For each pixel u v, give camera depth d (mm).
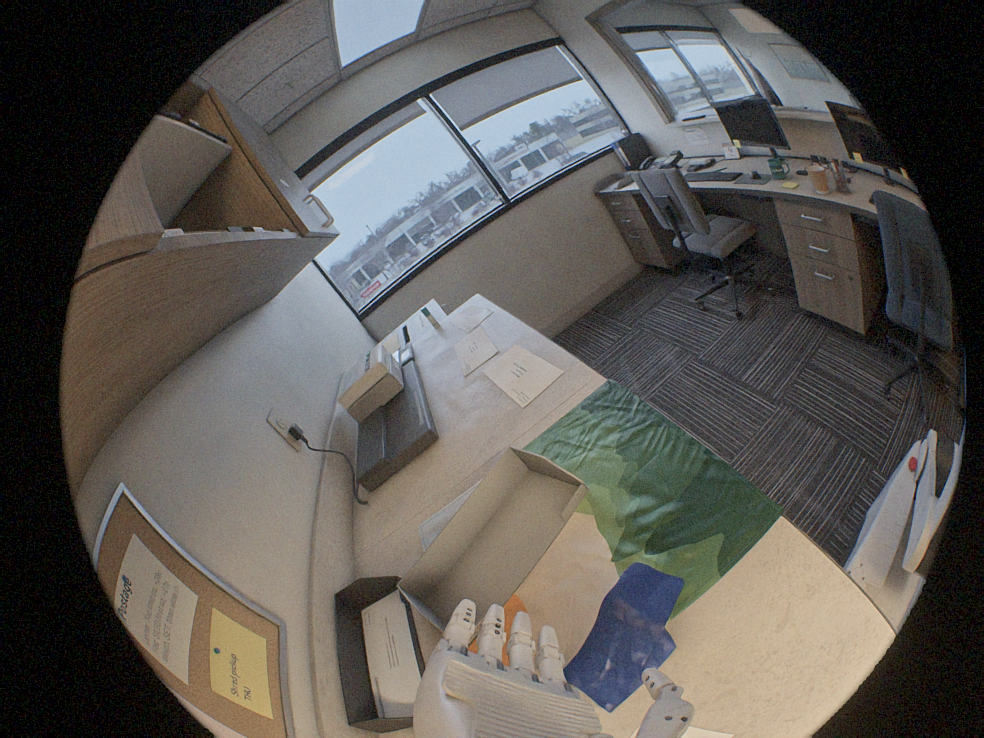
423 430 819
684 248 1762
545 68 2004
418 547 604
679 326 2126
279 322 1127
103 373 149
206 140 357
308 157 1786
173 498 335
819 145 970
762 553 294
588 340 2587
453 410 886
